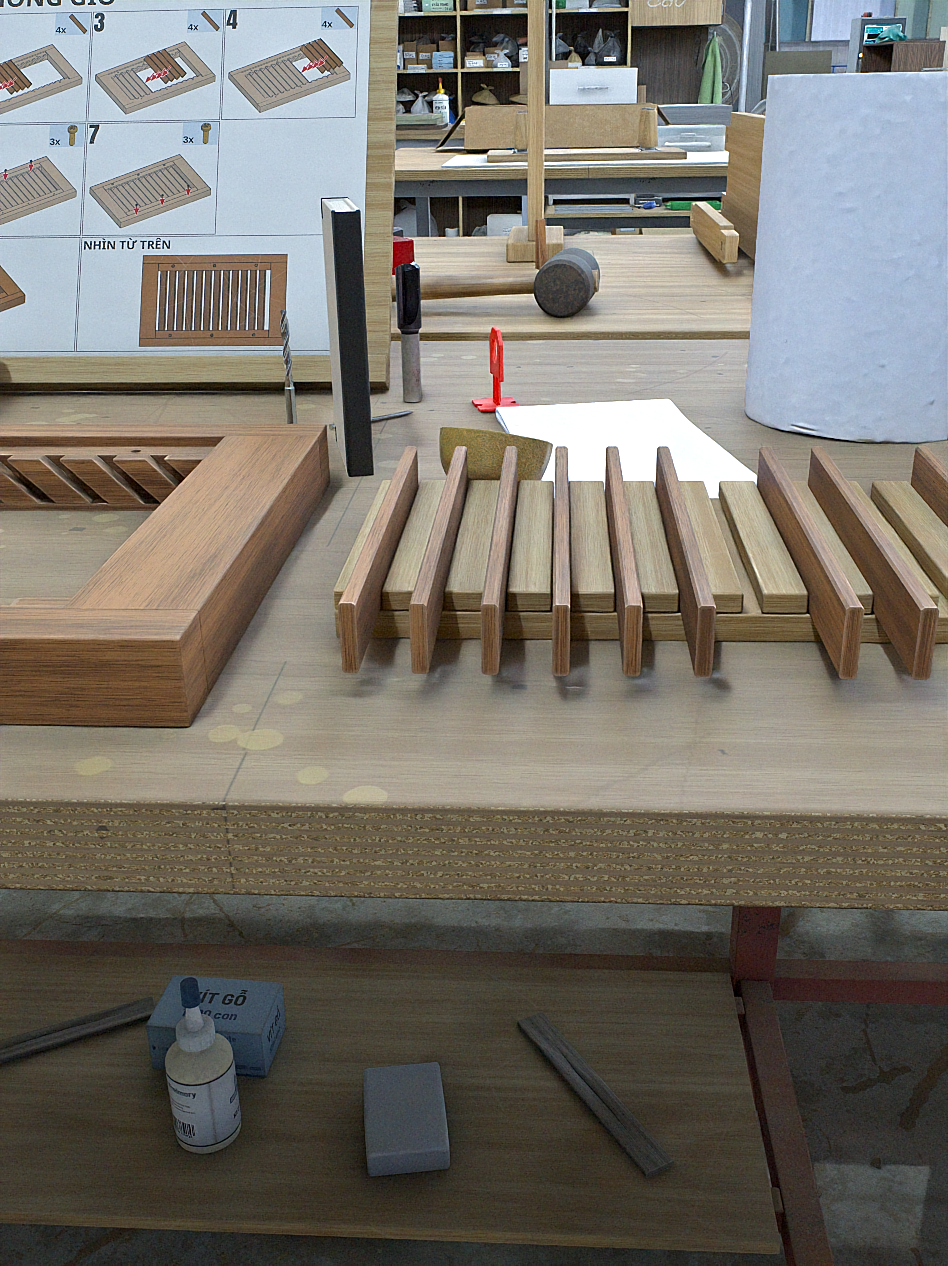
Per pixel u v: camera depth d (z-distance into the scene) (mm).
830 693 450
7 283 923
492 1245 1161
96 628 429
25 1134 1055
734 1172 1005
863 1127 1284
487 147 3518
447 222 8548
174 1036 1103
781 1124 1066
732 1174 1004
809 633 489
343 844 393
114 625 431
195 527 526
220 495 566
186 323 912
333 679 468
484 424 813
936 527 549
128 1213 979
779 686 456
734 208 1591
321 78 925
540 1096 1084
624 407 821
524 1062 1122
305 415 843
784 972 1247
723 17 7741
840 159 702
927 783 392
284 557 581
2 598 548
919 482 597
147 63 935
